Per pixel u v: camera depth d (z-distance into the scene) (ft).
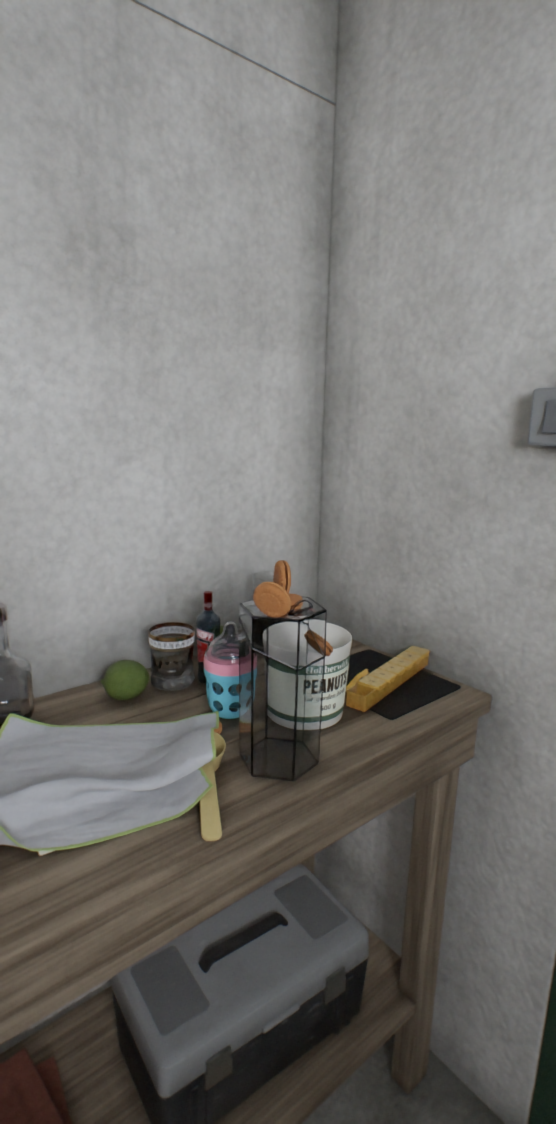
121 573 3.180
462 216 2.947
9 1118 2.485
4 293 2.560
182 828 2.021
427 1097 3.574
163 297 3.039
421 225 3.140
